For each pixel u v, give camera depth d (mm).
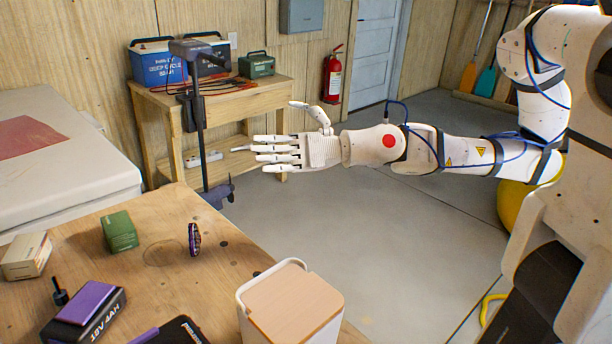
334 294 556
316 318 517
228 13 2482
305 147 733
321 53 3236
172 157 2045
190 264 760
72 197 1047
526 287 732
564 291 663
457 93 4611
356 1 3264
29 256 697
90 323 585
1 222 948
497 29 4283
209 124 2058
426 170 752
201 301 680
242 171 2428
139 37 2151
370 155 726
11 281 702
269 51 2838
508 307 785
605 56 552
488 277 1989
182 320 586
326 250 2119
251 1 2568
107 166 1163
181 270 744
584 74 564
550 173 820
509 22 4172
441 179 2870
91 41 1991
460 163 777
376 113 4050
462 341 1644
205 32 2316
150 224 865
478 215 2478
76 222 860
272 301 541
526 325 740
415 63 4392
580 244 623
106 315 611
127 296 683
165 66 2106
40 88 1766
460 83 4634
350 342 620
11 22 1735
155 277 726
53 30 1858
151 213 901
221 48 2308
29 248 715
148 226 858
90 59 2020
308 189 2667
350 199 2579
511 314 776
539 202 691
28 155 1203
